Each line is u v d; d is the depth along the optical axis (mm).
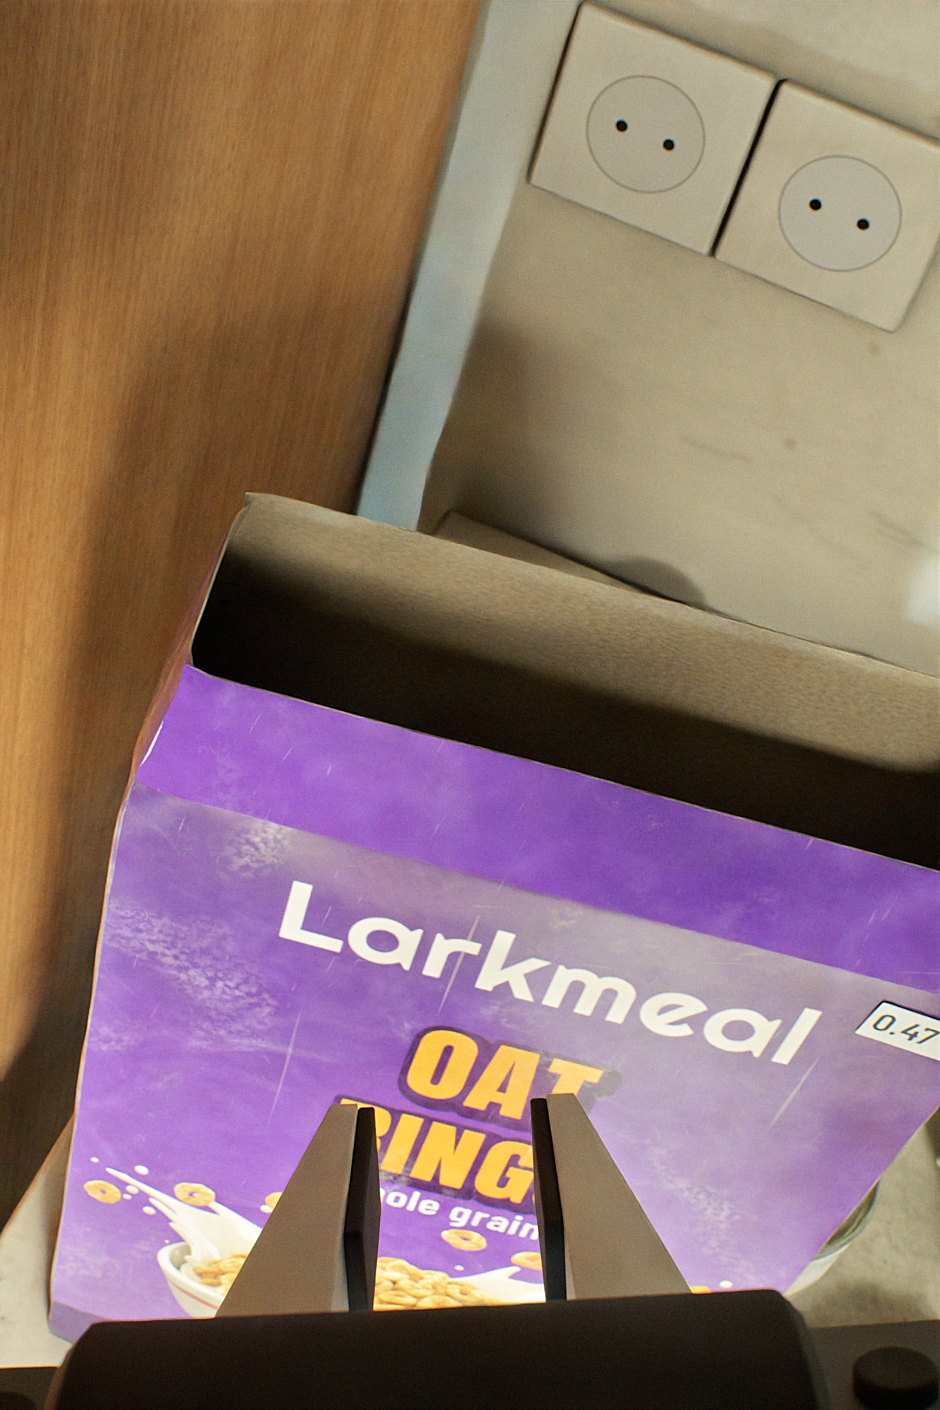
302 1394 98
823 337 753
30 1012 661
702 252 737
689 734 406
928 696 385
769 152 699
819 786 412
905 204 694
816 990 361
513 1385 98
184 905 367
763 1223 426
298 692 411
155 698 353
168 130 427
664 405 800
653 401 801
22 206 366
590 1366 99
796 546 825
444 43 653
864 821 418
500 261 781
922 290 724
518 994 373
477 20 713
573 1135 196
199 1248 470
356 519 369
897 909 346
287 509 370
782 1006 366
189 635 338
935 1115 668
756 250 728
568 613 382
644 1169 415
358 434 806
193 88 431
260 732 334
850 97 683
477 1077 396
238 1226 458
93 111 380
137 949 380
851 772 407
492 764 334
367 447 871
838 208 704
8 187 356
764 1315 103
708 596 860
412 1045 391
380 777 338
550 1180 187
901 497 790
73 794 595
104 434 476
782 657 383
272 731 334
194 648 406
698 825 338
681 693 396
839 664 382
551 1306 107
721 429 798
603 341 789
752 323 760
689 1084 388
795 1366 98
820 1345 126
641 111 705
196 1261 475
